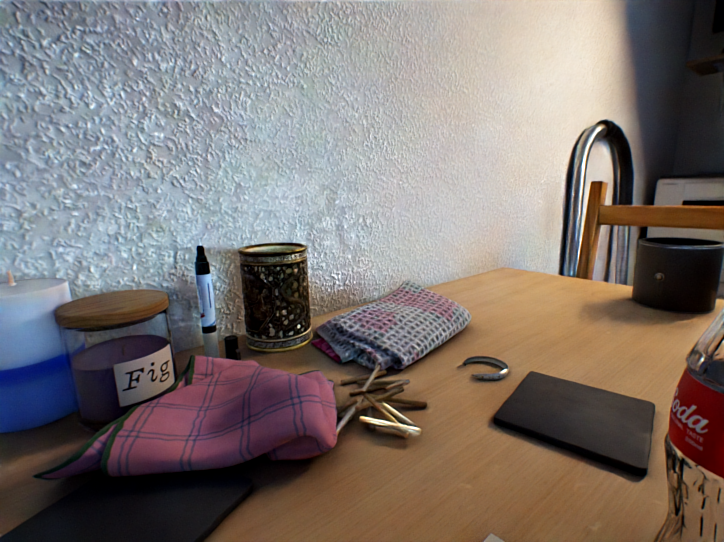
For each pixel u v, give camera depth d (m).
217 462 0.248
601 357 0.418
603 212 0.895
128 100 0.419
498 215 0.896
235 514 0.227
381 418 0.318
